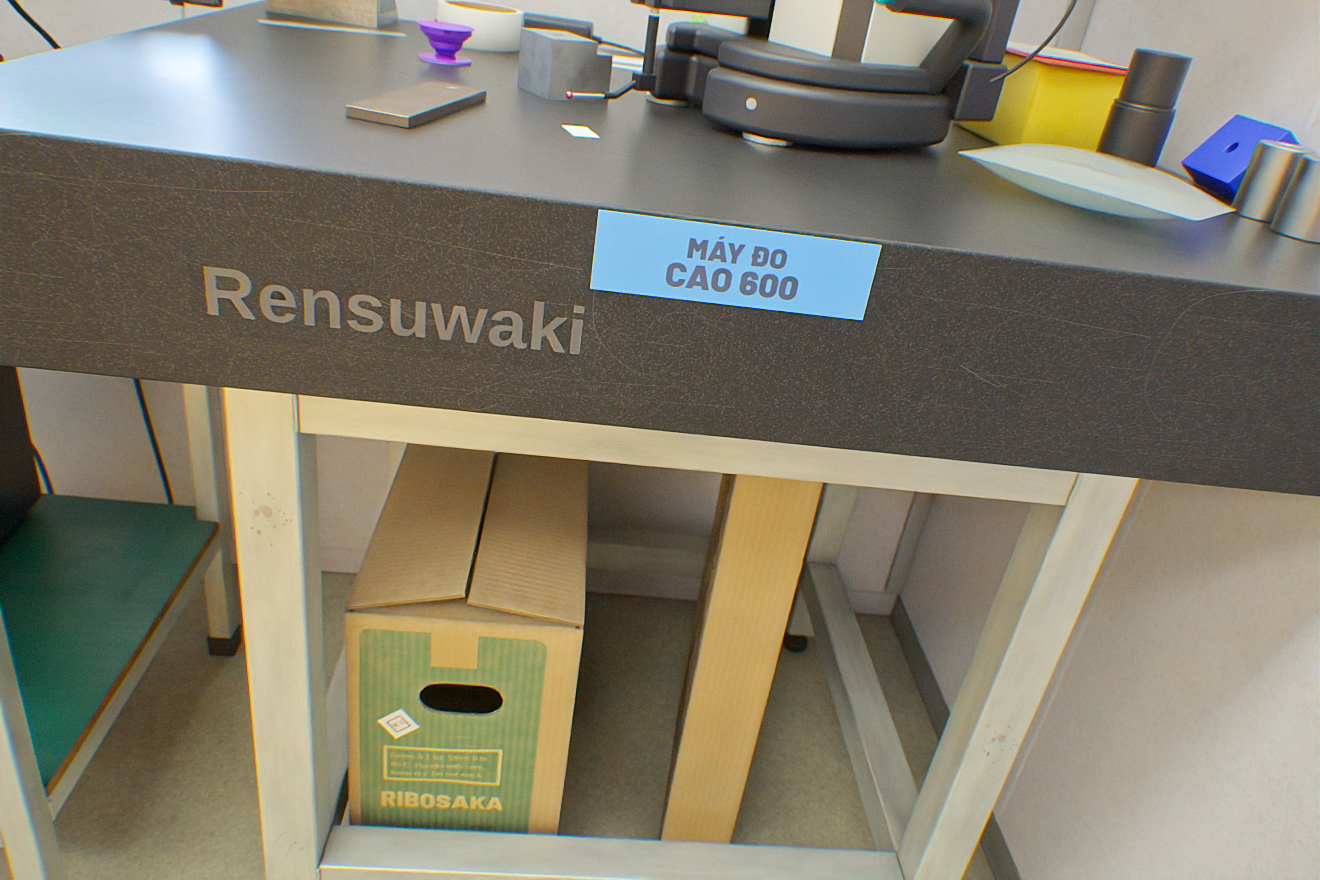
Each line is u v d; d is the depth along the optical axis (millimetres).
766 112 763
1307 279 631
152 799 1152
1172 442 643
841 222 587
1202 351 611
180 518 1257
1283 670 798
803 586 1469
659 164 657
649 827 1219
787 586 966
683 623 1588
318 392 591
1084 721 1076
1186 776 902
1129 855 974
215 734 1250
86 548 1177
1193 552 923
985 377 611
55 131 516
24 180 520
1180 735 916
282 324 568
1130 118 806
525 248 554
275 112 630
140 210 531
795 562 951
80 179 521
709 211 565
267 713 802
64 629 1052
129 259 544
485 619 856
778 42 828
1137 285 586
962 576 1425
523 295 567
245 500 700
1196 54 995
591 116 779
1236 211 804
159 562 1174
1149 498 999
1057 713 1133
